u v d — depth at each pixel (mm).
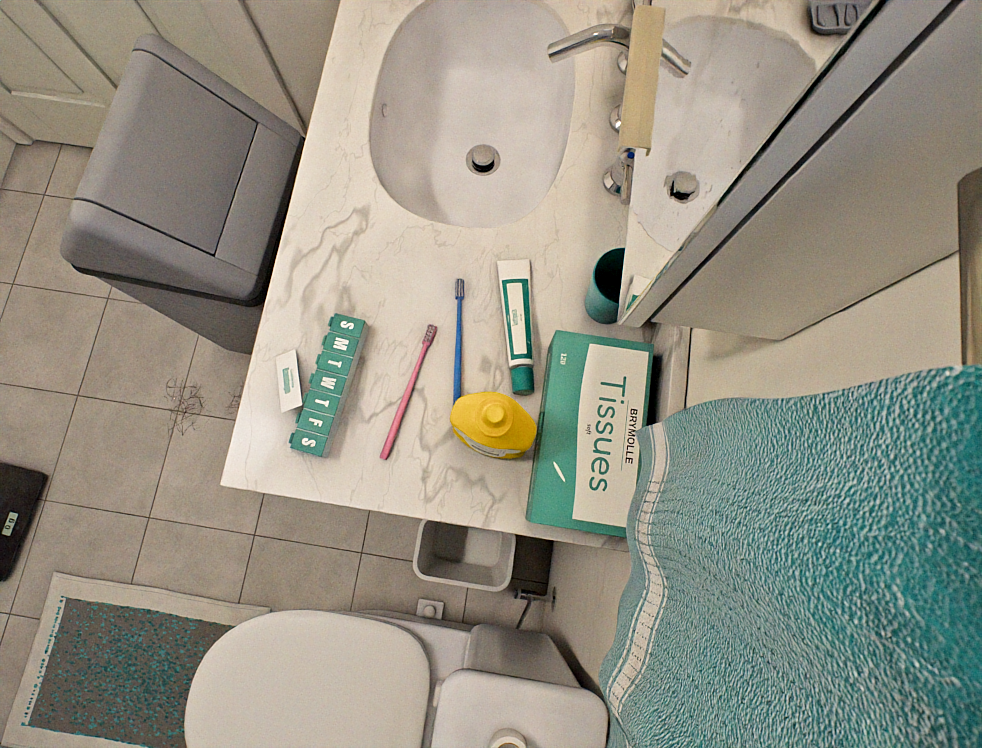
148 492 1543
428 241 768
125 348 1631
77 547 1513
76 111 1570
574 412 640
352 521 1523
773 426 261
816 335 380
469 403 572
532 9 874
